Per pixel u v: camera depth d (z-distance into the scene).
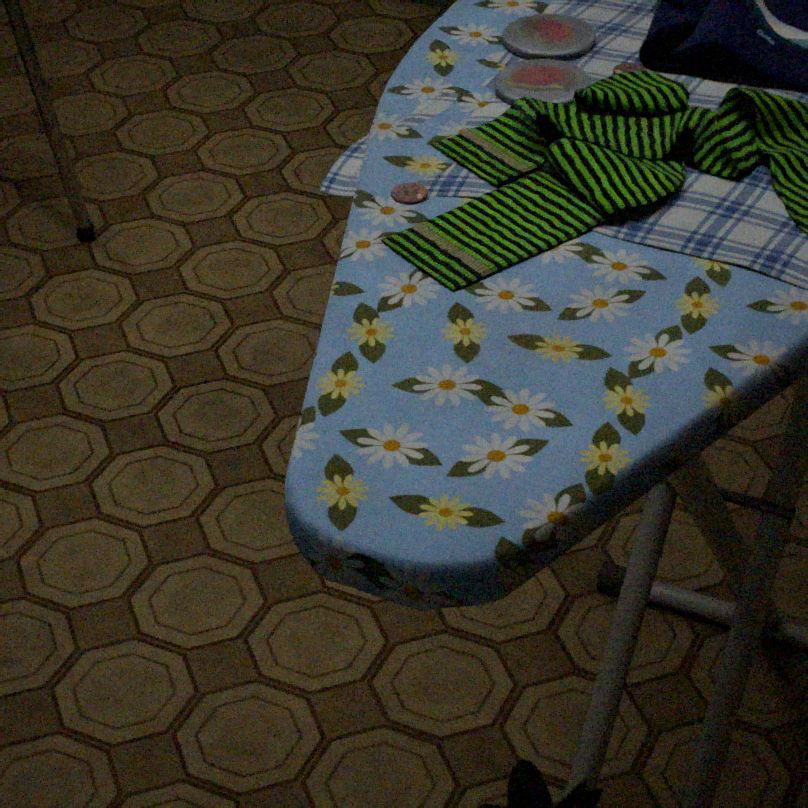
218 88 2.936
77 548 2.041
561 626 1.932
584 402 0.807
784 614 1.943
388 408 0.805
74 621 1.946
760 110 0.967
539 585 1.984
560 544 0.756
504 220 0.928
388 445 0.784
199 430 2.212
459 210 0.936
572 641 1.914
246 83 2.949
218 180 2.698
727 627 1.928
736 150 0.961
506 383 0.819
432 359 0.835
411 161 0.982
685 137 0.996
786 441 1.439
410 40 3.069
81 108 2.887
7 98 2.918
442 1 3.164
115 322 2.401
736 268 0.894
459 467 0.772
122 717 1.834
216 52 3.041
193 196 2.661
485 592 0.737
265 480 2.134
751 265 0.892
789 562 2.009
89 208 2.637
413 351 0.840
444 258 0.899
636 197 0.928
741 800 1.738
